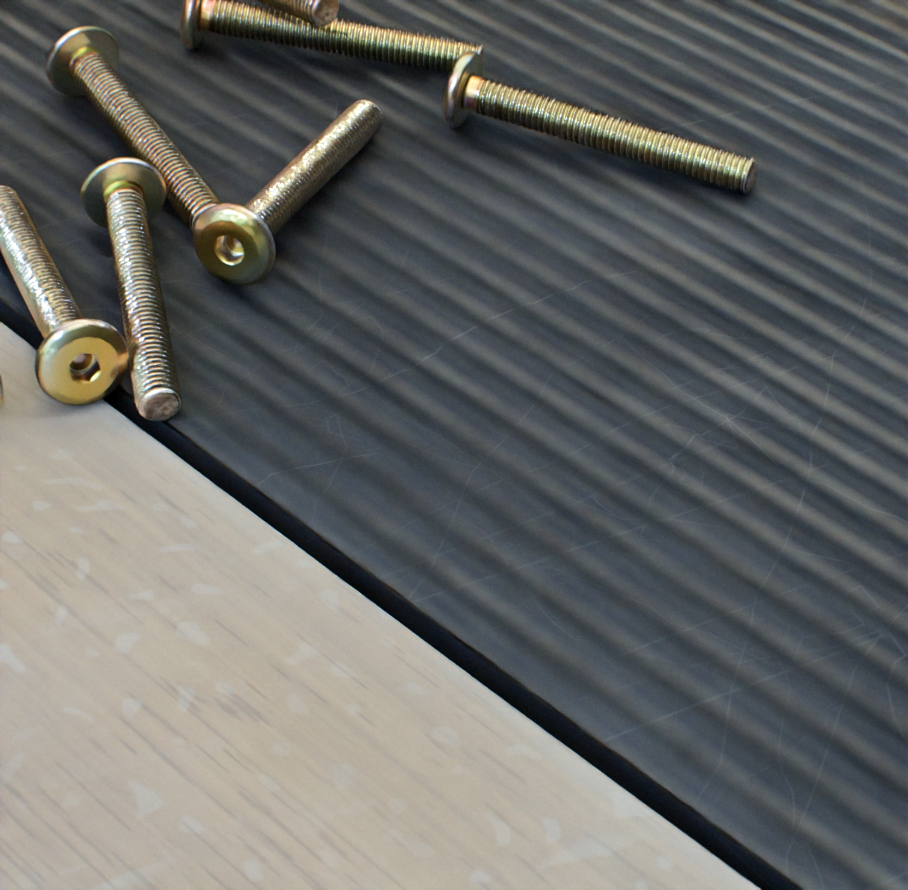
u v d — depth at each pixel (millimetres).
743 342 412
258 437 382
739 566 362
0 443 377
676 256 433
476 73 466
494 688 343
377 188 447
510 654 343
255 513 373
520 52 495
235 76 480
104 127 461
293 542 368
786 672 343
